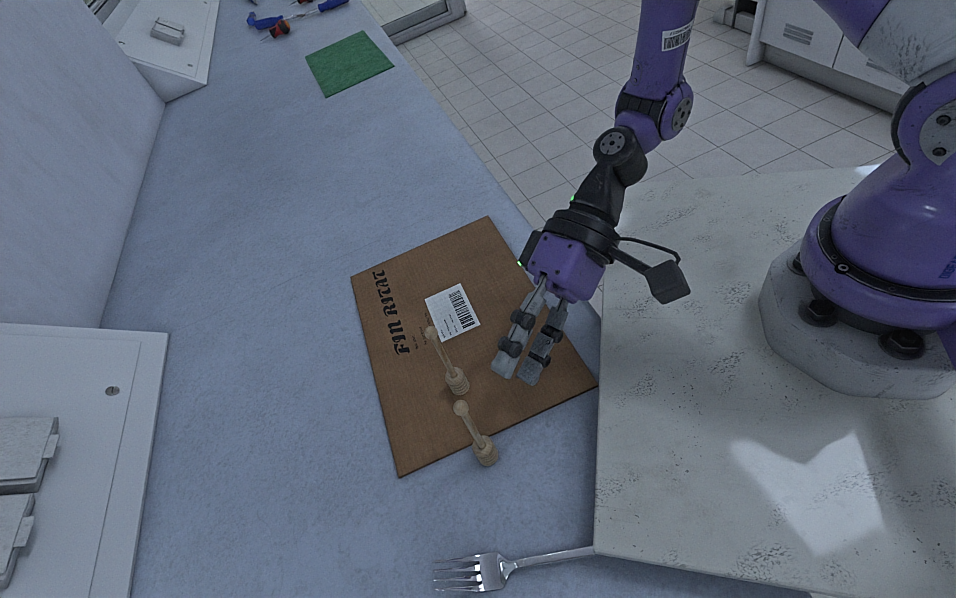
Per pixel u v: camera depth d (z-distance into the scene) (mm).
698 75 2300
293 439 508
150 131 1211
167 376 625
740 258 466
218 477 502
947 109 231
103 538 465
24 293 639
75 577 433
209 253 792
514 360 390
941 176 251
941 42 221
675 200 540
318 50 1314
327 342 587
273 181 895
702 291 453
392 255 661
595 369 466
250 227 811
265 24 1590
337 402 524
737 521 328
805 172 515
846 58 1813
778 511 325
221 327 660
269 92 1210
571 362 473
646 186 567
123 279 812
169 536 473
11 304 612
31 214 711
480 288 571
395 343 551
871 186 294
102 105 1042
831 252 329
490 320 535
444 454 446
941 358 318
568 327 506
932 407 340
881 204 280
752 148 1874
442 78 3052
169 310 719
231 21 1822
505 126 2472
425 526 413
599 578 354
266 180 906
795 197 496
